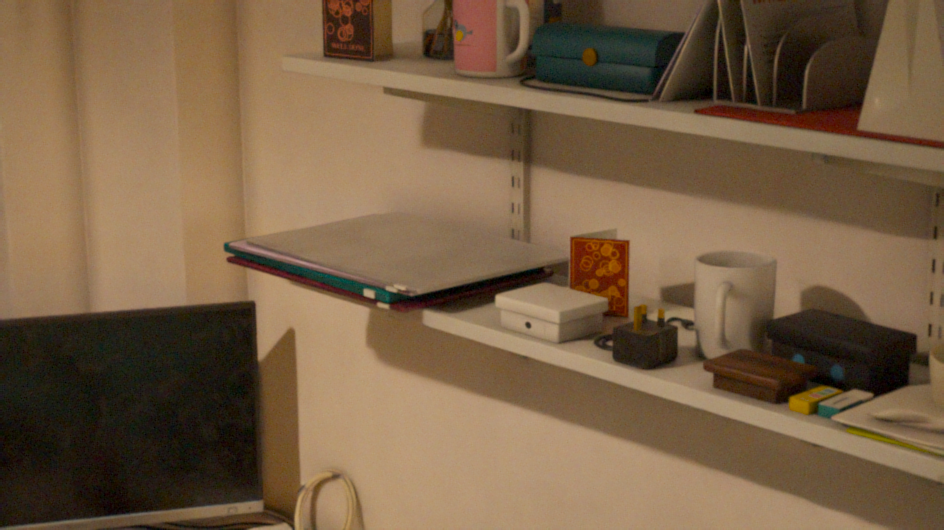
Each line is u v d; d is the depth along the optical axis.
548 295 1.793
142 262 2.542
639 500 2.007
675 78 1.605
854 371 1.575
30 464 2.351
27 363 2.318
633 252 1.947
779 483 1.844
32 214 2.584
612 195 1.957
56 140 2.590
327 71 1.935
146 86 2.452
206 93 2.434
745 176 1.808
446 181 2.169
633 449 2.000
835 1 1.617
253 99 2.453
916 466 1.429
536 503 2.143
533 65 1.889
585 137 1.974
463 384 2.210
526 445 2.139
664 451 1.963
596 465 2.051
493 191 2.106
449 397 2.236
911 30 1.390
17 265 2.582
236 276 2.524
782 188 1.775
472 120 2.113
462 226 2.160
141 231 2.530
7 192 2.550
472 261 1.948
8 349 2.307
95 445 2.369
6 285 2.595
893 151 1.394
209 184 2.464
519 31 1.785
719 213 1.843
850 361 1.572
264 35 2.407
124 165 2.534
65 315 2.325
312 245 2.031
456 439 2.240
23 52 2.529
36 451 2.349
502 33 1.774
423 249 2.007
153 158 2.471
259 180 2.476
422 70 1.855
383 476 2.372
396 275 1.888
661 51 1.651
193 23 2.400
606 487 2.044
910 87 1.398
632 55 1.664
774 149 1.774
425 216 2.211
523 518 2.166
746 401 1.564
